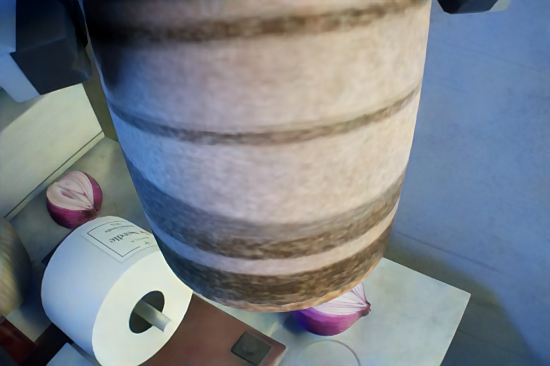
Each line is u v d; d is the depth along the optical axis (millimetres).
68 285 305
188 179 83
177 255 105
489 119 326
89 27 78
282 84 68
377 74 73
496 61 290
